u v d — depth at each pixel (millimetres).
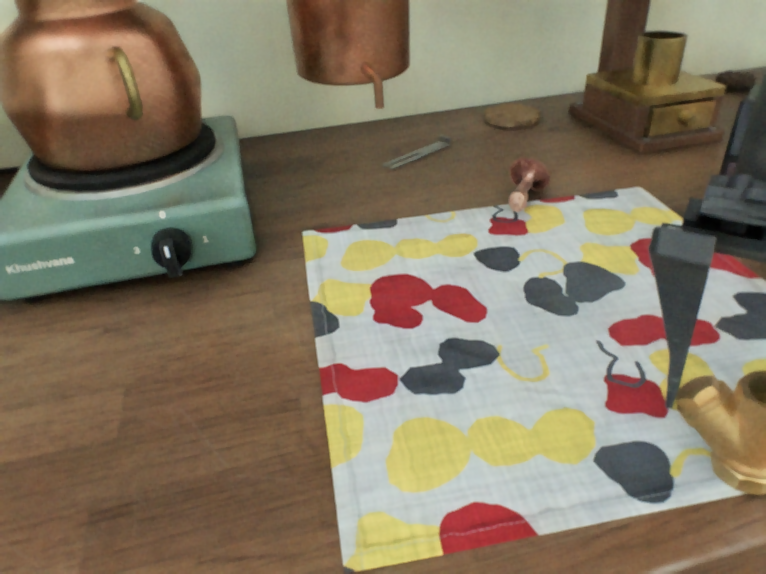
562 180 573
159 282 459
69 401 354
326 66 474
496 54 752
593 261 448
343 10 447
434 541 264
